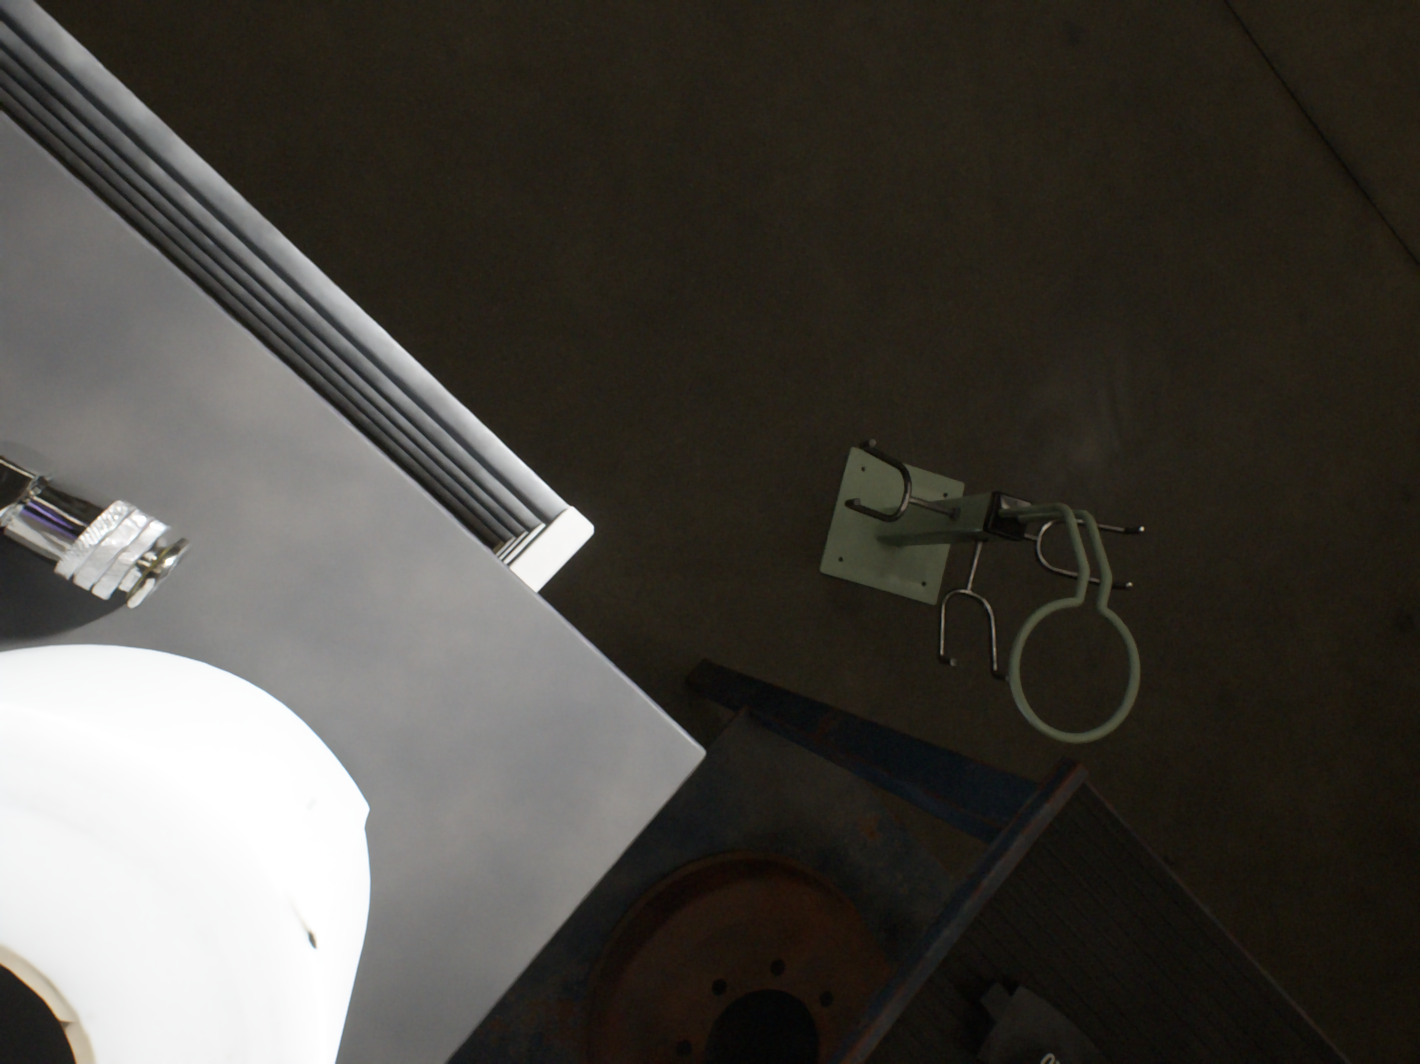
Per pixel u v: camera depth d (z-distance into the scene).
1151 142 1.580
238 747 0.221
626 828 0.313
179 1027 0.182
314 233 1.223
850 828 1.095
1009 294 1.502
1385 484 1.687
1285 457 1.634
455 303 1.266
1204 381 1.596
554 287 1.303
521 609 0.305
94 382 0.276
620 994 0.939
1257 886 1.587
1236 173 1.623
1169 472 1.572
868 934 1.013
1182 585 1.572
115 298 0.278
